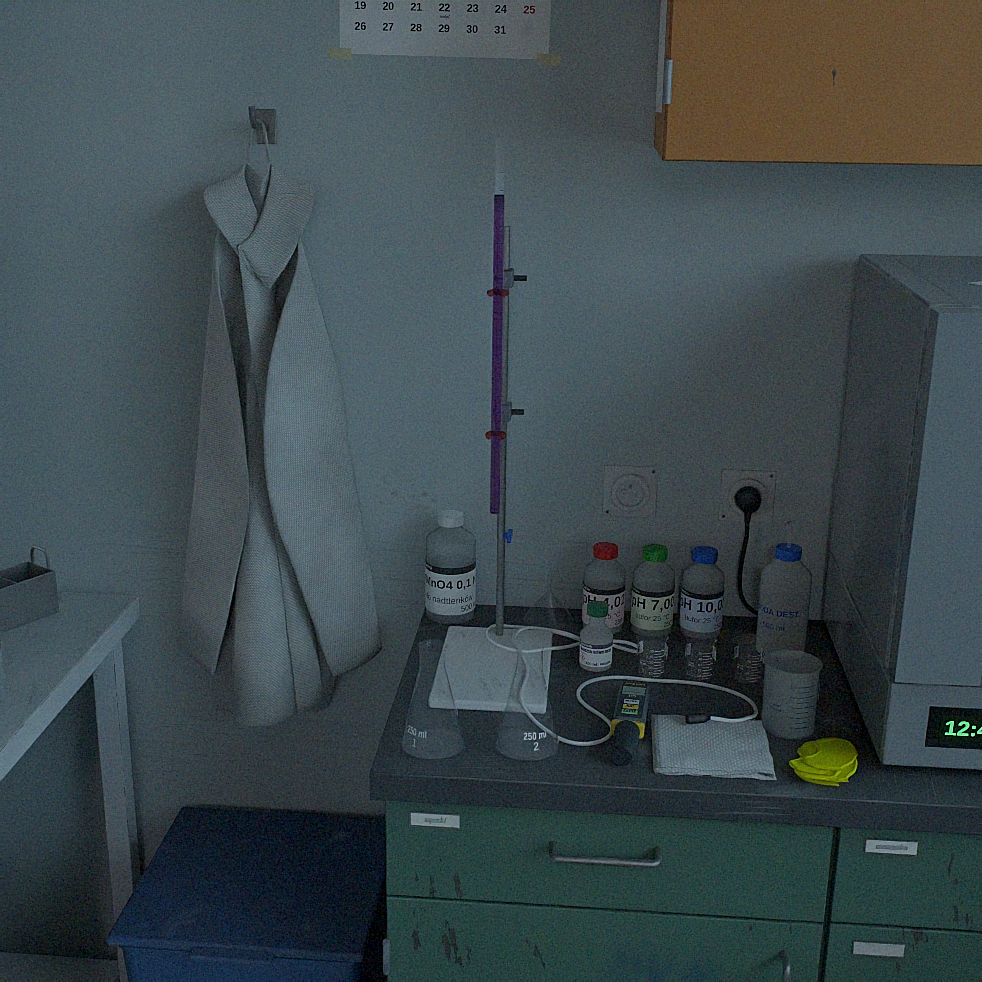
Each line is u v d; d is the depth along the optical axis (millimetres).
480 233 1947
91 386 2076
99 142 1957
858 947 1657
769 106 1550
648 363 1984
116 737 2174
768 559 2062
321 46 1886
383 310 1996
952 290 1559
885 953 1657
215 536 2016
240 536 1971
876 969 1665
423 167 1925
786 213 1899
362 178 1938
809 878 1634
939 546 1510
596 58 1857
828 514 2031
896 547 1570
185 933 1922
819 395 1975
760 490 2015
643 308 1959
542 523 2078
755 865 1635
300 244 1903
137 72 1921
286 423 1924
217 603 2042
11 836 2352
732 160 1573
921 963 1657
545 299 1969
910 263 1775
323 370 1960
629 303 1959
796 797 1574
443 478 2070
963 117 1535
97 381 2073
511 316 1981
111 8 1896
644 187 1905
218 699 2133
